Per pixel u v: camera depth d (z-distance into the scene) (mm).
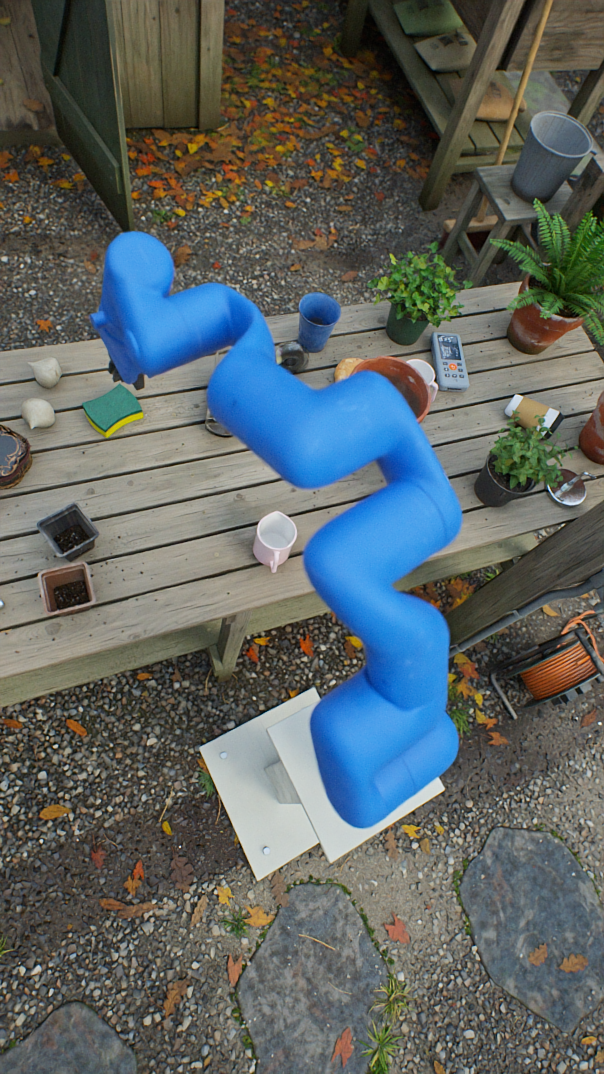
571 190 2257
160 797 1615
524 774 1816
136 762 1641
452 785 1763
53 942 1457
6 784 1565
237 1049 1444
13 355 1141
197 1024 1448
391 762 693
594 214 2104
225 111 2743
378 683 624
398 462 604
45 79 2224
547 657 1692
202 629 1506
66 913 1483
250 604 1034
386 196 2716
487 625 1584
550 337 1309
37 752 1611
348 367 1240
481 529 1177
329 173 2696
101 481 1074
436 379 1313
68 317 2160
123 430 1121
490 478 1126
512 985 1590
